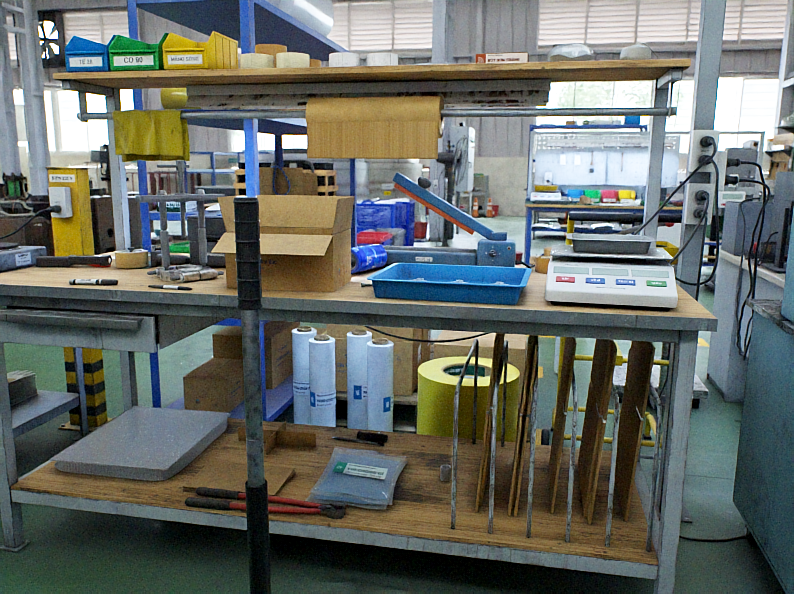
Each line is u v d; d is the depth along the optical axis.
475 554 1.794
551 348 4.512
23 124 16.996
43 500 2.051
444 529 1.838
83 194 2.901
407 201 8.456
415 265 1.994
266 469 2.158
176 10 2.706
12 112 12.352
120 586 1.929
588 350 4.469
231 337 3.258
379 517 1.898
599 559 1.727
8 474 2.059
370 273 2.136
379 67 2.016
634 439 1.884
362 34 16.964
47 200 7.739
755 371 2.035
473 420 2.390
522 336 3.172
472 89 2.163
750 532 2.152
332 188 7.989
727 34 15.331
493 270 1.941
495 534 1.815
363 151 2.119
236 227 1.211
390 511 1.932
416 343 3.183
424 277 1.988
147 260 2.224
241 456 2.289
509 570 2.020
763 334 1.980
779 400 1.827
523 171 16.727
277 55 2.109
